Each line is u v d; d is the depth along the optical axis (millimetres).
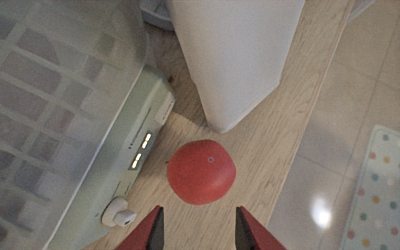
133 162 188
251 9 116
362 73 1193
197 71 129
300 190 1085
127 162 178
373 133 1146
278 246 75
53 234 149
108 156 161
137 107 168
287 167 239
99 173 159
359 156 1126
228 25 104
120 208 177
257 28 134
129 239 79
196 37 101
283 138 244
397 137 1150
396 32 1241
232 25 107
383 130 1151
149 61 181
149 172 231
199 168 170
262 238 80
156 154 234
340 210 1082
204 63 119
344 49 1207
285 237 1049
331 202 1085
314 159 1111
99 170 159
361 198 1094
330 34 265
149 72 171
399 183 1116
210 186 168
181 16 91
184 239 223
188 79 247
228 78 142
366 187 1103
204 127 240
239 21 112
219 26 99
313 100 252
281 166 239
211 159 173
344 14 270
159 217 99
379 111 1167
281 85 252
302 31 264
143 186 228
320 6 270
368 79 1190
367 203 1092
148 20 244
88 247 217
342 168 1112
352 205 1087
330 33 265
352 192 1098
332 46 263
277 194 235
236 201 231
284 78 254
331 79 1178
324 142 1126
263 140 242
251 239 82
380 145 1139
